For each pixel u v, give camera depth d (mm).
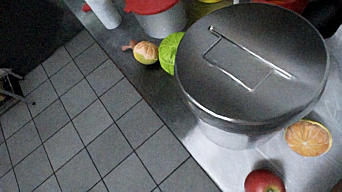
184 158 1309
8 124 1804
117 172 1376
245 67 252
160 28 624
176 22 619
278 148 405
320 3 438
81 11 761
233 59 261
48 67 1997
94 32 692
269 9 281
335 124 398
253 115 225
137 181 1319
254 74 245
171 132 1406
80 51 1983
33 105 1828
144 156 1378
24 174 1546
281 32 261
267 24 271
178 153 1332
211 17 300
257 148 414
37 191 1460
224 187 399
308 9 453
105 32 678
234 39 273
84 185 1394
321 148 340
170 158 1330
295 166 385
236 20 286
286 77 231
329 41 474
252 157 409
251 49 261
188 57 279
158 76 550
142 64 581
